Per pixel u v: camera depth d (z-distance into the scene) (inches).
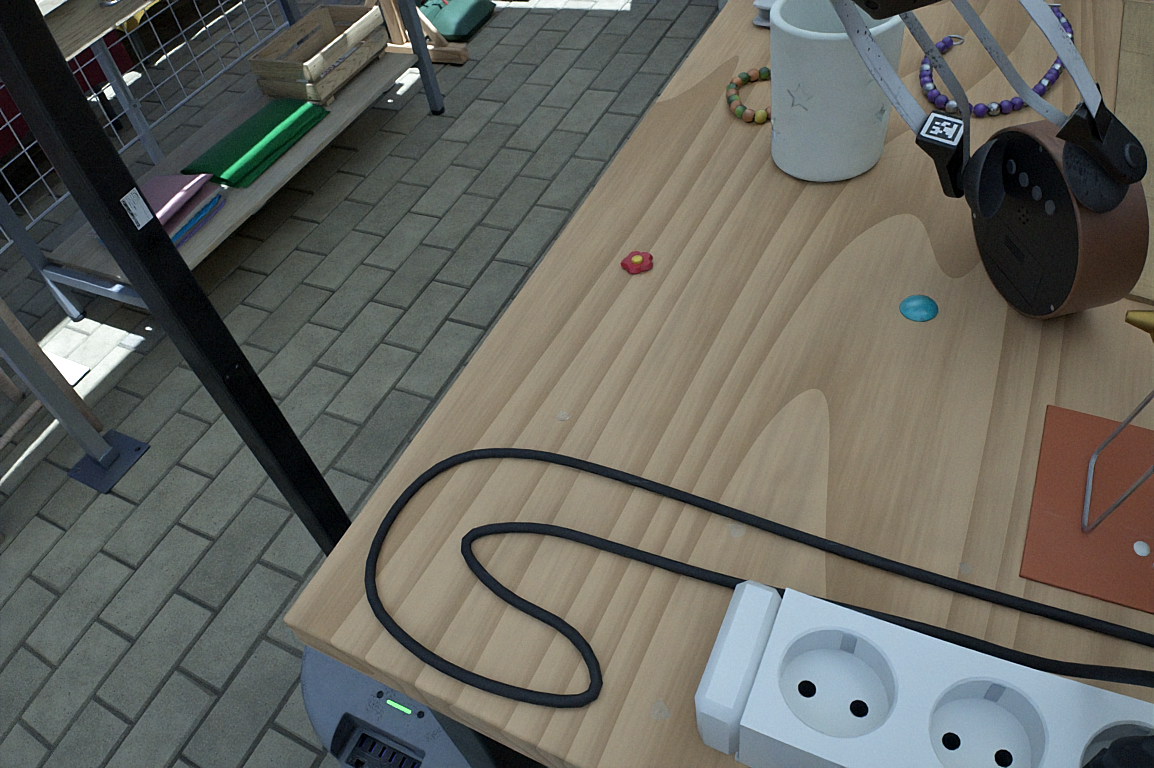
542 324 19.58
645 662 13.58
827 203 20.69
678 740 12.67
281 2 86.93
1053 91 22.34
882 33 18.10
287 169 72.25
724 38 27.41
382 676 14.78
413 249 72.90
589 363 18.42
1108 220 14.23
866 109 19.51
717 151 23.09
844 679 11.91
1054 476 14.40
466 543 15.52
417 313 66.64
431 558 15.68
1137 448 14.40
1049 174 14.79
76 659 50.06
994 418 15.55
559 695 13.29
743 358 17.69
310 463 35.42
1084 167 13.62
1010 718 11.05
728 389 17.18
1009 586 13.31
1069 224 14.55
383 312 67.46
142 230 25.59
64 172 23.66
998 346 16.68
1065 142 13.97
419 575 15.47
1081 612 12.74
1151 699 11.54
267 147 74.11
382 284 70.22
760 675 11.49
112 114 99.07
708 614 13.95
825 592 13.85
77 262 68.26
